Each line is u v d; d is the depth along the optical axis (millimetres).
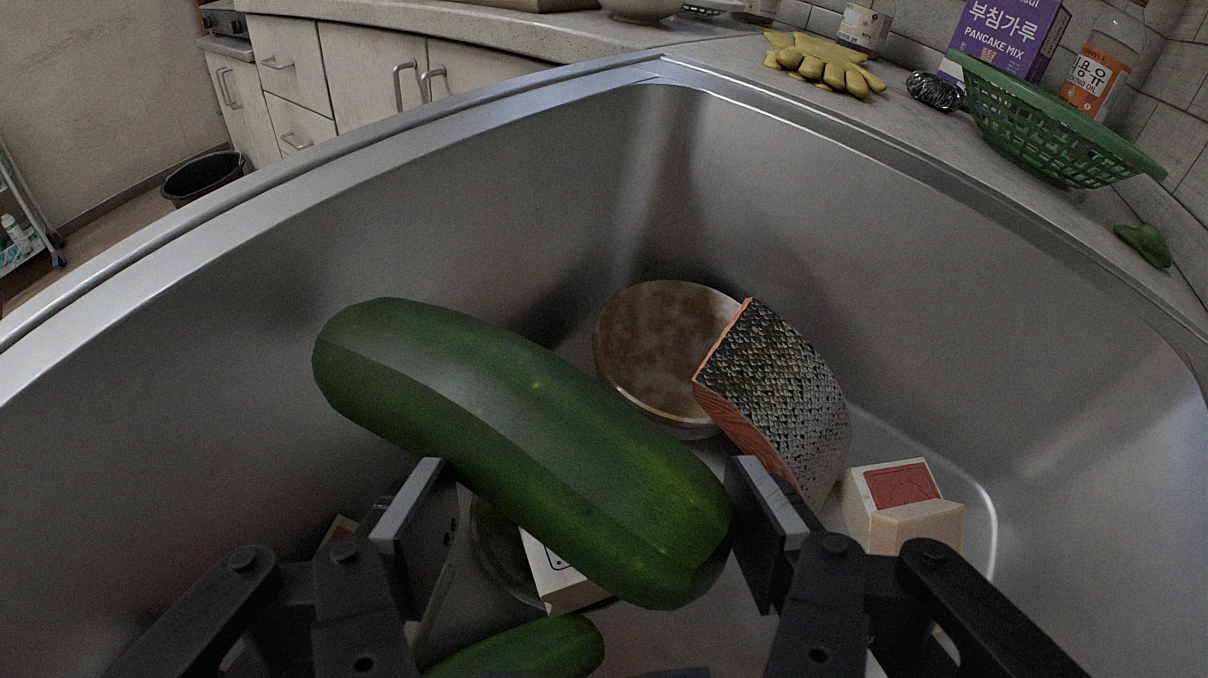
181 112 1574
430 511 94
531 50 445
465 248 242
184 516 150
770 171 312
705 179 346
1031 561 239
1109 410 223
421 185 196
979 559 282
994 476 312
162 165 1615
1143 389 199
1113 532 182
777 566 82
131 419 119
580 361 375
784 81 359
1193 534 126
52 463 94
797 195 310
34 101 962
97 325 102
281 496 198
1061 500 243
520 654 192
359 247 183
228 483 167
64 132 1136
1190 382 166
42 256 1221
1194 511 132
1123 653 130
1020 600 227
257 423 171
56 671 98
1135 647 126
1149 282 234
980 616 52
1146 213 361
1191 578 115
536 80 268
